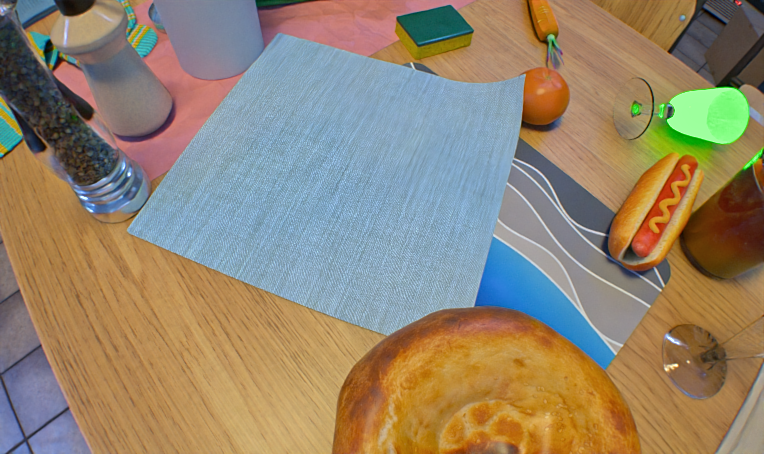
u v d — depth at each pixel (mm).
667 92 482
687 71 508
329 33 492
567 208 384
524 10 543
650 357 321
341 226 359
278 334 316
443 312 295
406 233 360
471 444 273
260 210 366
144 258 339
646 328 333
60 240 342
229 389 294
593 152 424
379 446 239
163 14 376
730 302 348
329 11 514
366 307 328
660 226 321
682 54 1732
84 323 309
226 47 412
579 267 354
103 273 330
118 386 288
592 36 526
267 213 365
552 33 490
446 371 269
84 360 295
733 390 308
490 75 472
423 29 469
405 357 270
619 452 249
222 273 337
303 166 388
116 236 348
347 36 490
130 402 284
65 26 288
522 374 277
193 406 286
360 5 523
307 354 310
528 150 415
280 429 283
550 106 398
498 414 277
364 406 252
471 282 341
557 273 350
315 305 327
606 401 264
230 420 284
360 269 342
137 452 268
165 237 348
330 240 353
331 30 495
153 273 333
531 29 522
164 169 383
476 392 273
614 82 482
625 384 310
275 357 307
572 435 266
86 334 305
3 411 885
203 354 305
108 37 302
